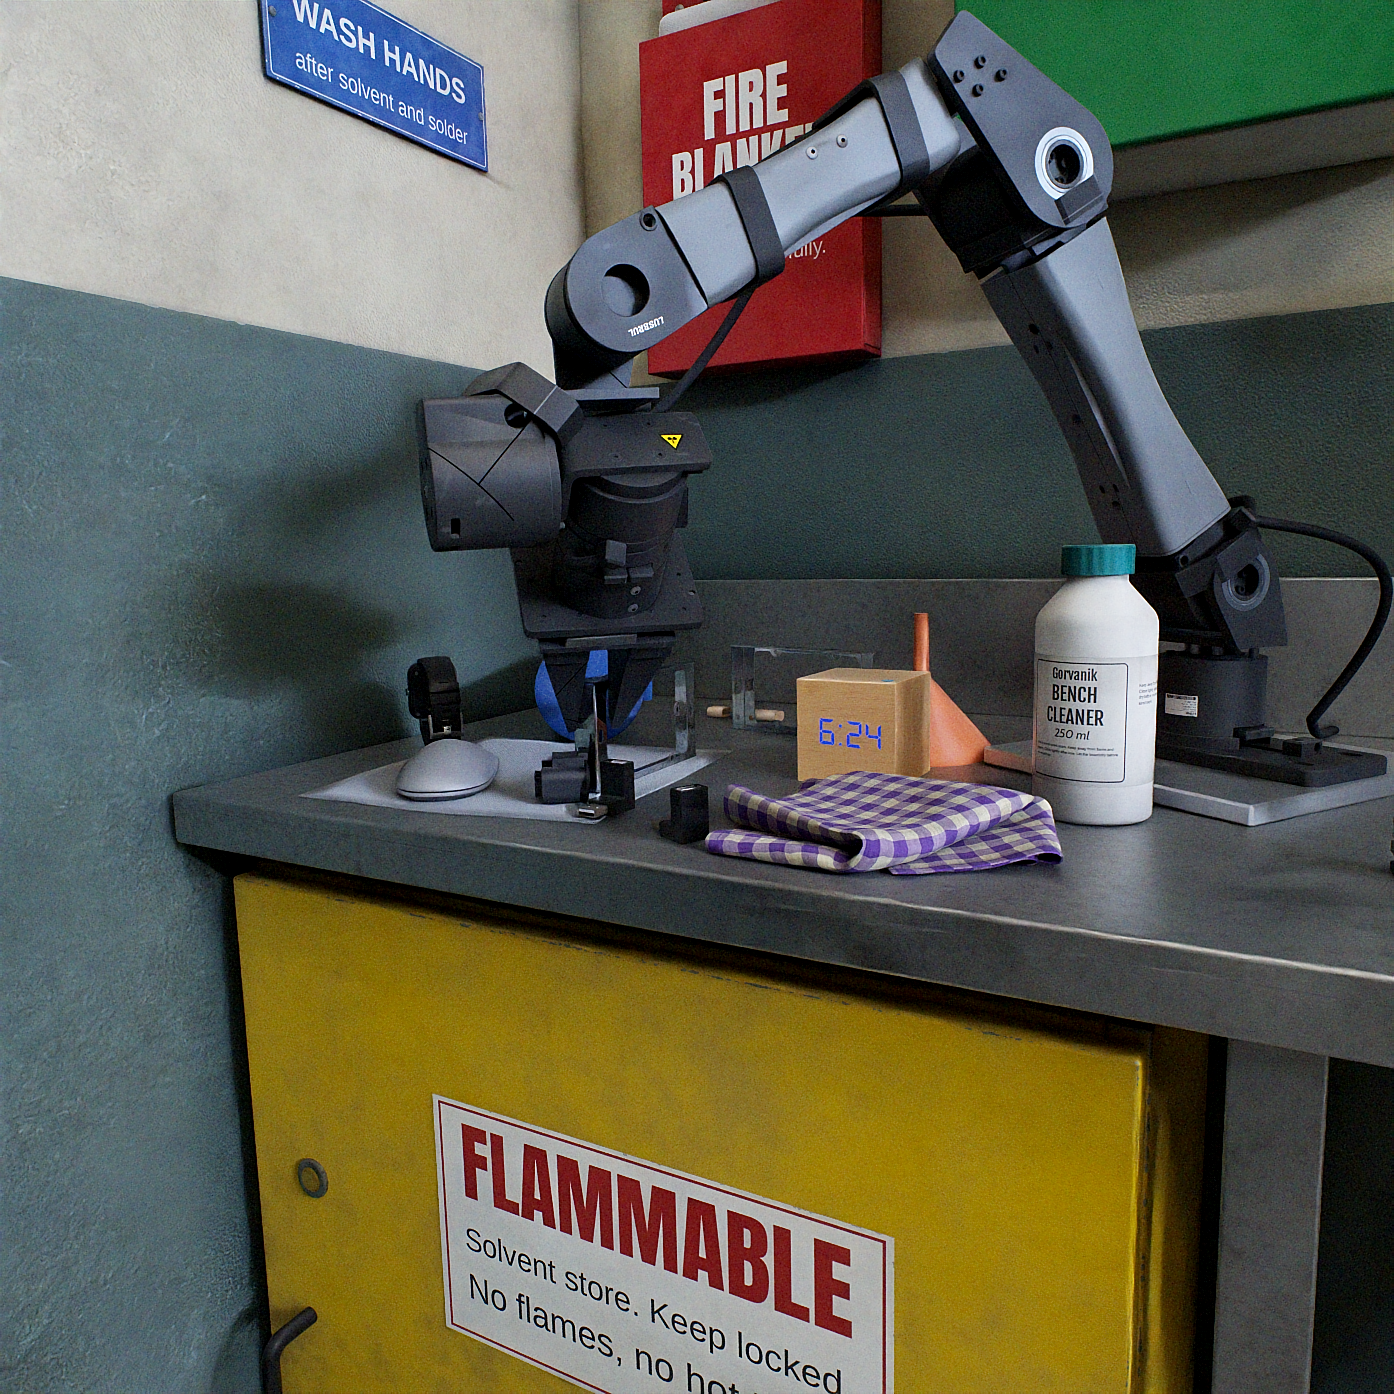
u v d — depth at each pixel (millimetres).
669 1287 589
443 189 921
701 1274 577
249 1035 748
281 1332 730
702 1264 576
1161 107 710
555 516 514
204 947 750
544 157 1040
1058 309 592
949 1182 498
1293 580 811
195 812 700
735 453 1052
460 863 588
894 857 497
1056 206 565
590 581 565
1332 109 676
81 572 662
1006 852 511
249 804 674
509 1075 629
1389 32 646
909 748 683
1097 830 567
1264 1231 425
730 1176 560
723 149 957
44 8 628
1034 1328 487
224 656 754
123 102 672
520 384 501
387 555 884
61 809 658
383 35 846
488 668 1002
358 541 856
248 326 758
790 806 590
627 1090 586
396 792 688
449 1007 647
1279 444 822
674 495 529
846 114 535
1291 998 391
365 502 861
